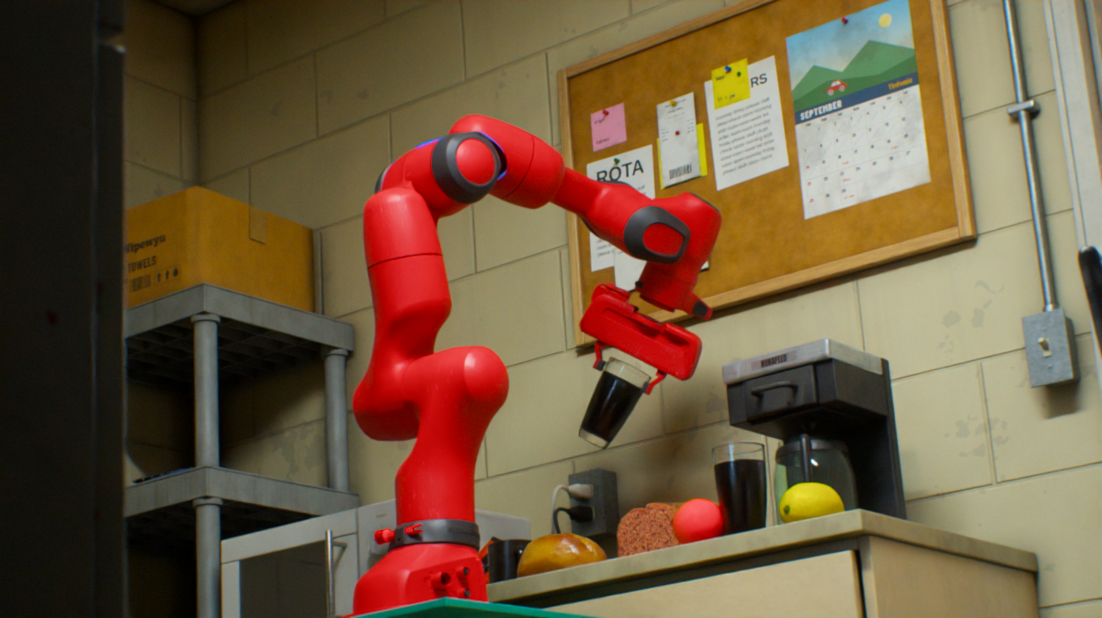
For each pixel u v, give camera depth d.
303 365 4.180
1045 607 3.110
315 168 4.295
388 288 2.899
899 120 3.414
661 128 3.720
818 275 3.449
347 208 4.213
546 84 3.943
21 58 0.763
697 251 3.265
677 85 3.725
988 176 3.315
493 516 3.545
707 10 3.737
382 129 4.195
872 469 3.096
